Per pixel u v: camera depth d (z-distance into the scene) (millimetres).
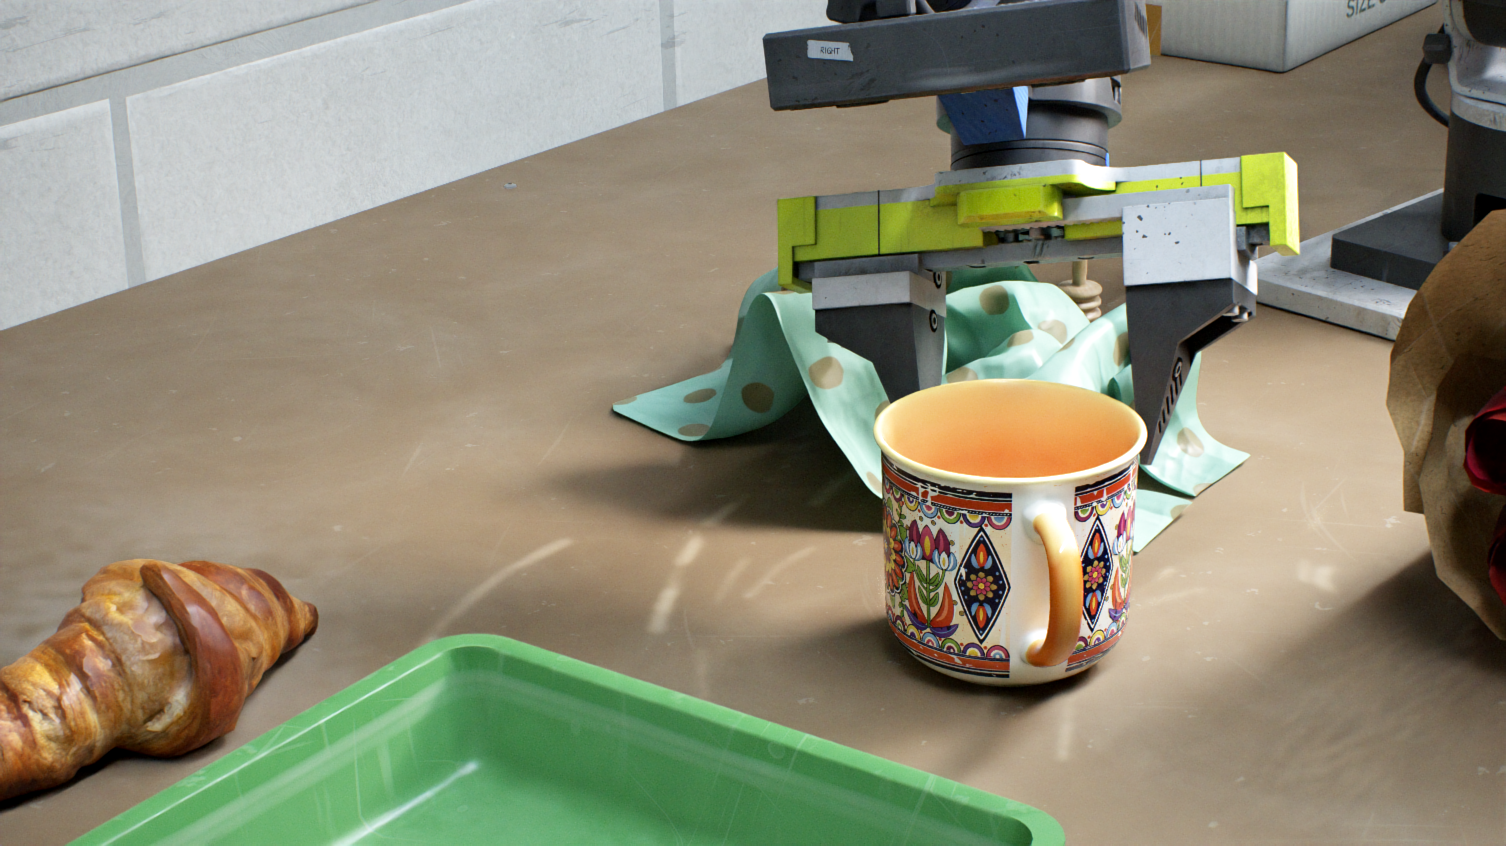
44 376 1229
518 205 1454
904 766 790
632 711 836
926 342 979
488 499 1089
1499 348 973
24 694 867
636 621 984
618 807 845
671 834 833
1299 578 1006
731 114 1612
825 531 1054
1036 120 948
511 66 1520
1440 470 946
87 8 1290
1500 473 932
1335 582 1002
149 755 899
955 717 911
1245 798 858
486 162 1522
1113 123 980
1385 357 1216
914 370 969
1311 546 1032
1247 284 944
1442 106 1594
